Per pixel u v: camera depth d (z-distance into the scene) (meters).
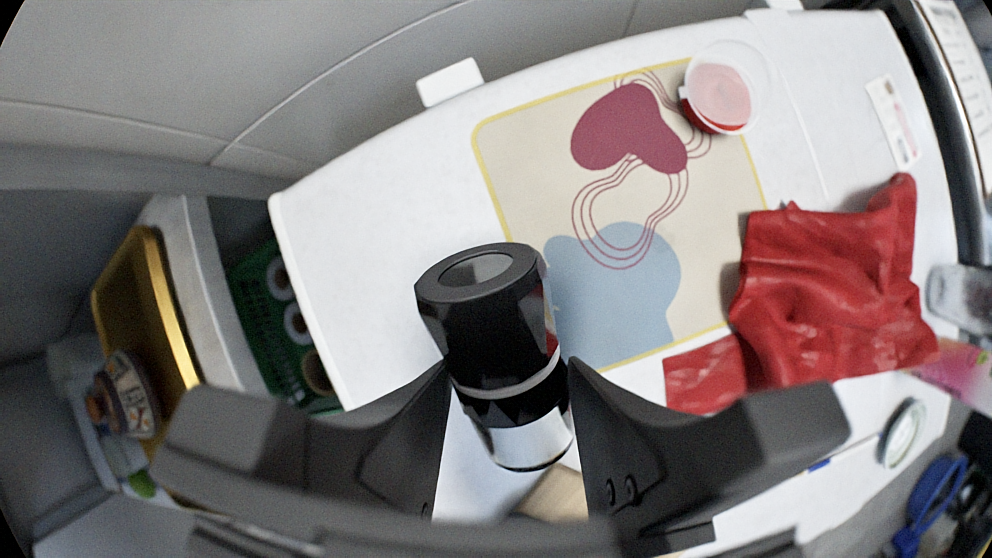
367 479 0.060
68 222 0.174
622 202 0.240
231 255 0.616
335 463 0.050
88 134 0.126
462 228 0.260
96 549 0.260
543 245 0.251
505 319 0.105
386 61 0.286
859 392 0.229
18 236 0.110
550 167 0.244
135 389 0.220
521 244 0.130
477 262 0.127
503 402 0.120
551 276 0.253
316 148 0.393
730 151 0.224
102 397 0.194
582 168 0.241
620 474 0.078
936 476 0.782
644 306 0.247
